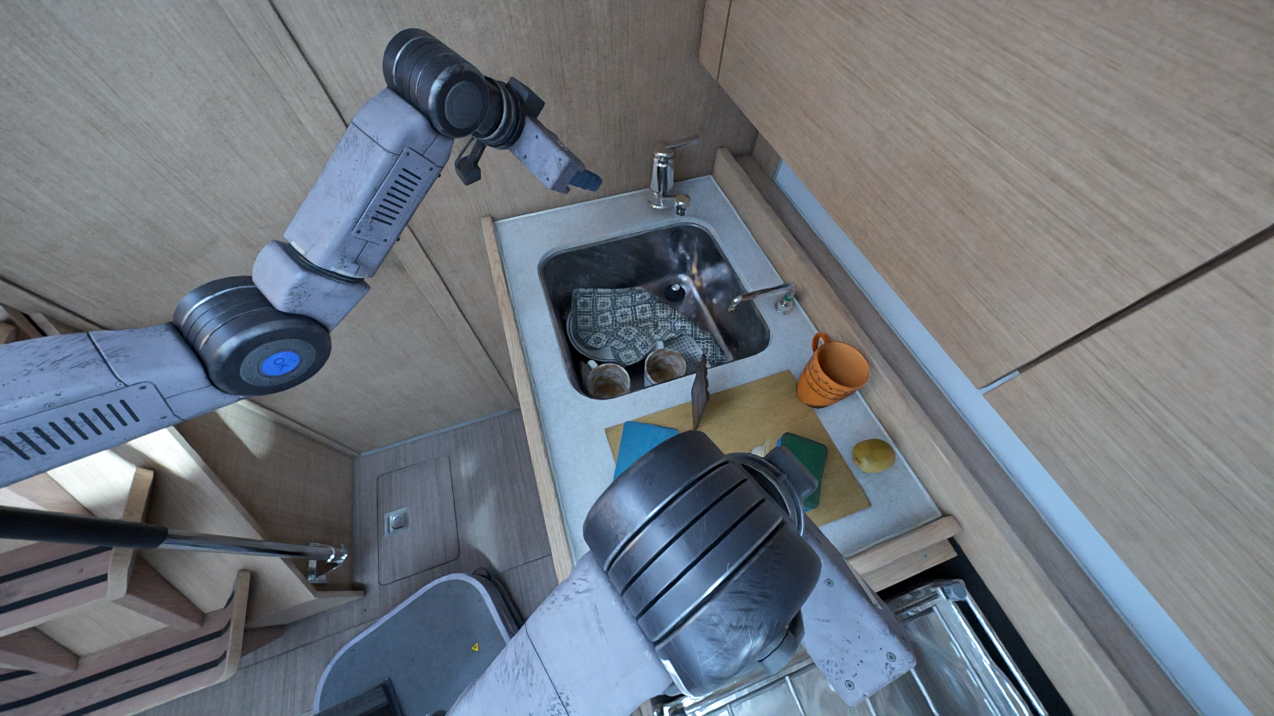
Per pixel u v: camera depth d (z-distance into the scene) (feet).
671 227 2.859
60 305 2.313
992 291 1.151
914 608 1.648
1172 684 1.468
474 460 4.901
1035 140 0.963
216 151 1.957
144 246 2.202
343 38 1.768
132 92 1.696
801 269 2.352
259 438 3.582
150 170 1.934
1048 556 1.676
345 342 3.288
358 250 1.316
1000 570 1.653
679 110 2.566
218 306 1.199
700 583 0.416
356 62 1.850
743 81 1.982
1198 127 0.734
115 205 2.004
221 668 2.966
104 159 1.845
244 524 3.058
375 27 1.773
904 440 1.956
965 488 1.706
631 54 2.203
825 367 2.116
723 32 2.027
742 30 1.882
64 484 2.619
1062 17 0.862
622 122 2.508
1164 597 0.971
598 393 2.734
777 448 0.794
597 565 0.548
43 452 0.998
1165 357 0.856
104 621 3.053
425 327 3.451
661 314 2.975
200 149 1.930
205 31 1.621
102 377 1.014
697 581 0.417
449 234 2.764
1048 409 1.098
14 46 1.495
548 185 1.529
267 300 1.269
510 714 0.597
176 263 2.332
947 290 1.278
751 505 0.472
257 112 1.886
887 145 1.337
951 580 1.731
